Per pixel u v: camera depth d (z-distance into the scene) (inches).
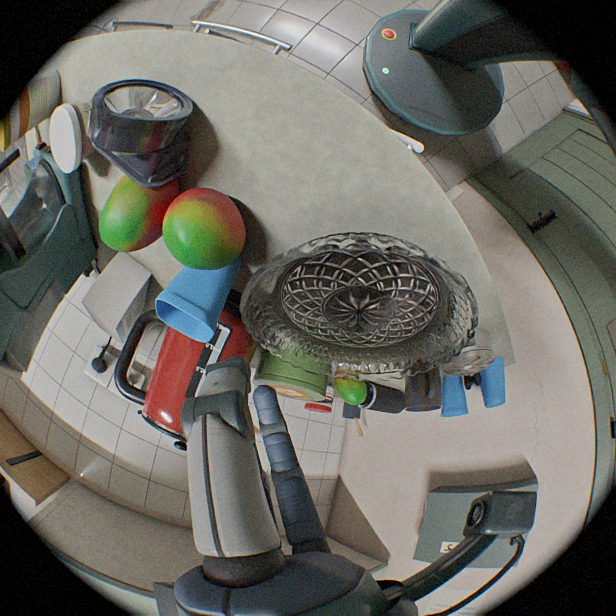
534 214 13.50
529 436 7.51
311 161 5.07
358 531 14.06
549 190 10.93
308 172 5.37
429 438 16.52
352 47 13.41
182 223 4.12
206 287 6.61
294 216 6.78
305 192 5.96
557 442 4.57
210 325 6.27
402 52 9.20
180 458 13.94
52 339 9.25
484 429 11.98
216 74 2.78
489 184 21.76
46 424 5.27
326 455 23.21
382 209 5.87
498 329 9.04
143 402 8.07
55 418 6.53
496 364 11.46
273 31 11.40
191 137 4.52
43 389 6.59
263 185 5.95
